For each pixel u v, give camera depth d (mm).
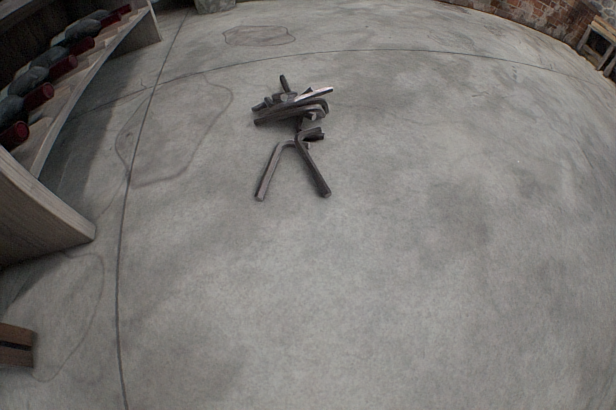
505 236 335
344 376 244
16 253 256
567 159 445
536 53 902
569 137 499
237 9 879
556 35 1409
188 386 229
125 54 697
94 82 599
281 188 371
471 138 447
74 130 466
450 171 398
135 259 306
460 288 295
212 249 319
